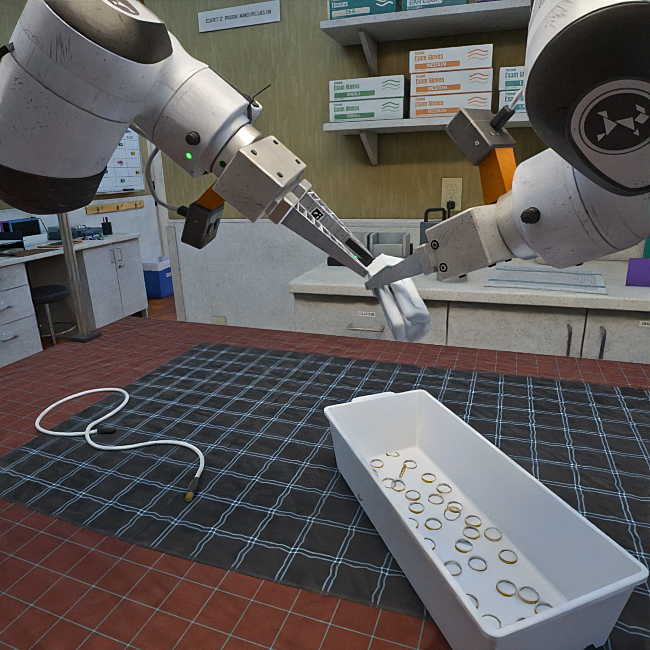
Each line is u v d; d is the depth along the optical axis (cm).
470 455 62.4
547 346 127.5
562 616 36.3
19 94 32.4
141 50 33.5
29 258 306.9
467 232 36.4
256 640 45.0
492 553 53.9
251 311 211.9
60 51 31.0
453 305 132.0
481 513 60.2
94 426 85.2
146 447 78.2
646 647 42.4
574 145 24.7
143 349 123.1
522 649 37.4
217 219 49.7
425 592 46.8
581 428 79.7
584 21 21.4
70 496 66.3
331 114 156.0
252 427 83.6
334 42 169.2
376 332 141.4
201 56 185.3
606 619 40.6
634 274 125.5
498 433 79.2
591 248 32.5
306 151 184.1
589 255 33.4
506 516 55.9
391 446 73.8
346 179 182.6
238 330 135.8
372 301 138.9
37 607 48.7
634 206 29.0
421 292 131.0
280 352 118.1
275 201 41.9
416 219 178.5
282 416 87.1
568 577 47.1
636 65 20.8
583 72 22.1
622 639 43.3
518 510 54.0
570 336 121.1
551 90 23.6
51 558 55.3
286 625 46.5
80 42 30.8
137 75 34.0
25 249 336.0
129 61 32.9
